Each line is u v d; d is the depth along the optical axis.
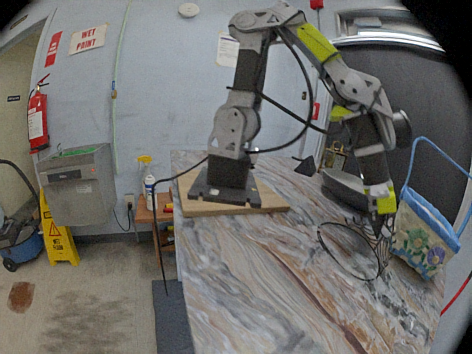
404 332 0.075
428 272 0.119
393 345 0.069
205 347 0.106
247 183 0.353
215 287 0.160
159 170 1.144
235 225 0.257
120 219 1.235
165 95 0.894
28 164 1.237
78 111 0.744
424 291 0.110
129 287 0.980
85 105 0.744
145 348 0.659
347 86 0.146
